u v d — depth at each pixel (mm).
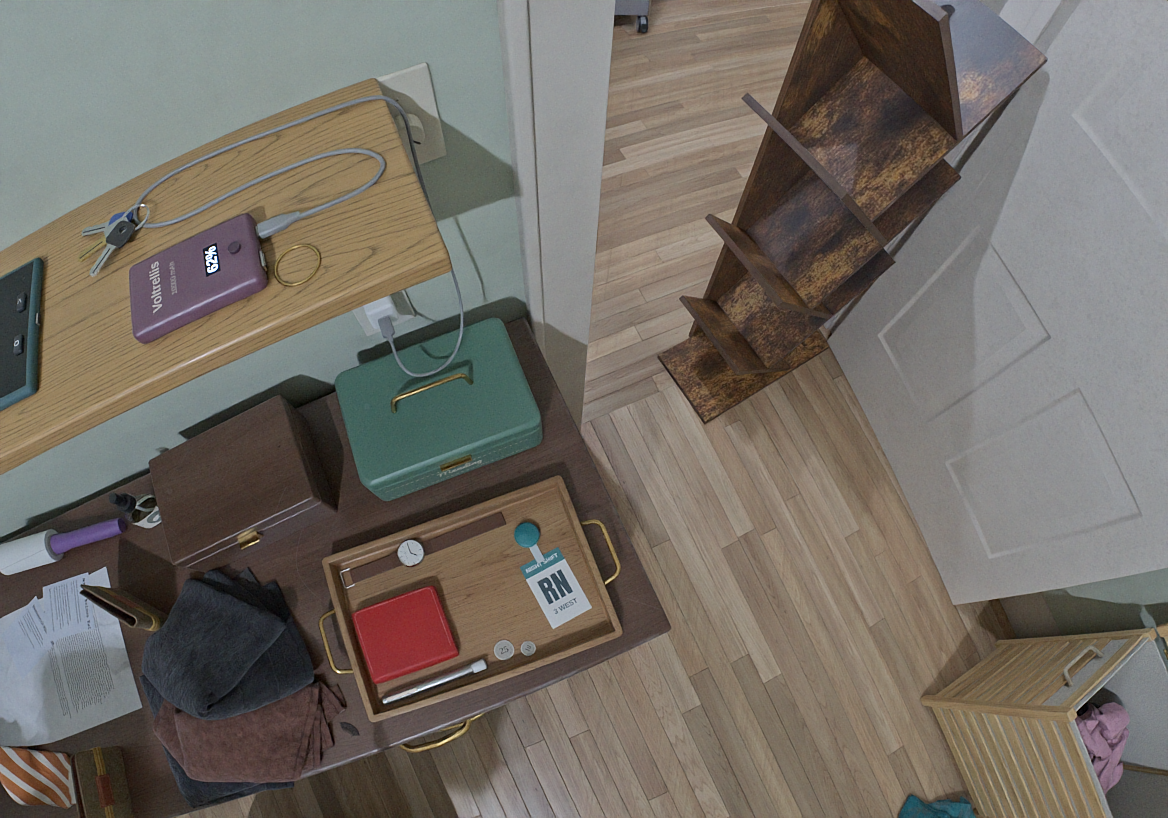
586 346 1076
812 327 1497
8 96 296
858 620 1524
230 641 635
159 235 388
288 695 631
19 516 736
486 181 625
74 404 339
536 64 489
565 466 786
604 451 1693
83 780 542
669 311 1856
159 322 344
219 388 730
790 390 1767
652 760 1399
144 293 351
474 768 1386
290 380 794
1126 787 991
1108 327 847
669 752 1406
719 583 1564
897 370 1515
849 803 1344
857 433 1720
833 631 1515
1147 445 820
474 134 557
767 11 2479
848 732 1415
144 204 390
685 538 1607
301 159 411
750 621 1527
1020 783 1081
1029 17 790
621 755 1403
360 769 1373
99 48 310
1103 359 876
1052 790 979
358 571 724
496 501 738
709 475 1671
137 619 615
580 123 579
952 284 1215
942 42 564
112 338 357
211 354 355
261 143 419
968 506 1375
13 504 703
